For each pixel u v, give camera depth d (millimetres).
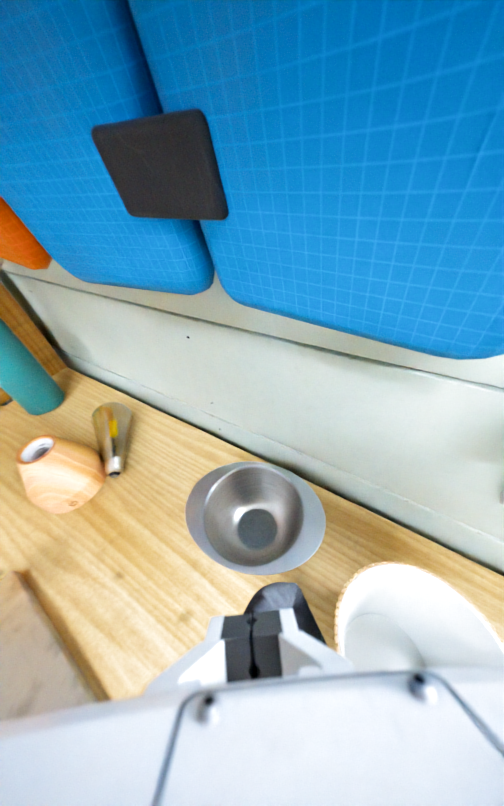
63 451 388
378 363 242
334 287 124
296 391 321
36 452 395
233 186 118
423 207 86
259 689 58
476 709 51
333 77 79
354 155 87
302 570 322
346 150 87
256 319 282
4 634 307
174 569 340
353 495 399
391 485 339
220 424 483
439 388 226
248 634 91
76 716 58
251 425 428
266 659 89
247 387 369
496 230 81
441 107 72
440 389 226
